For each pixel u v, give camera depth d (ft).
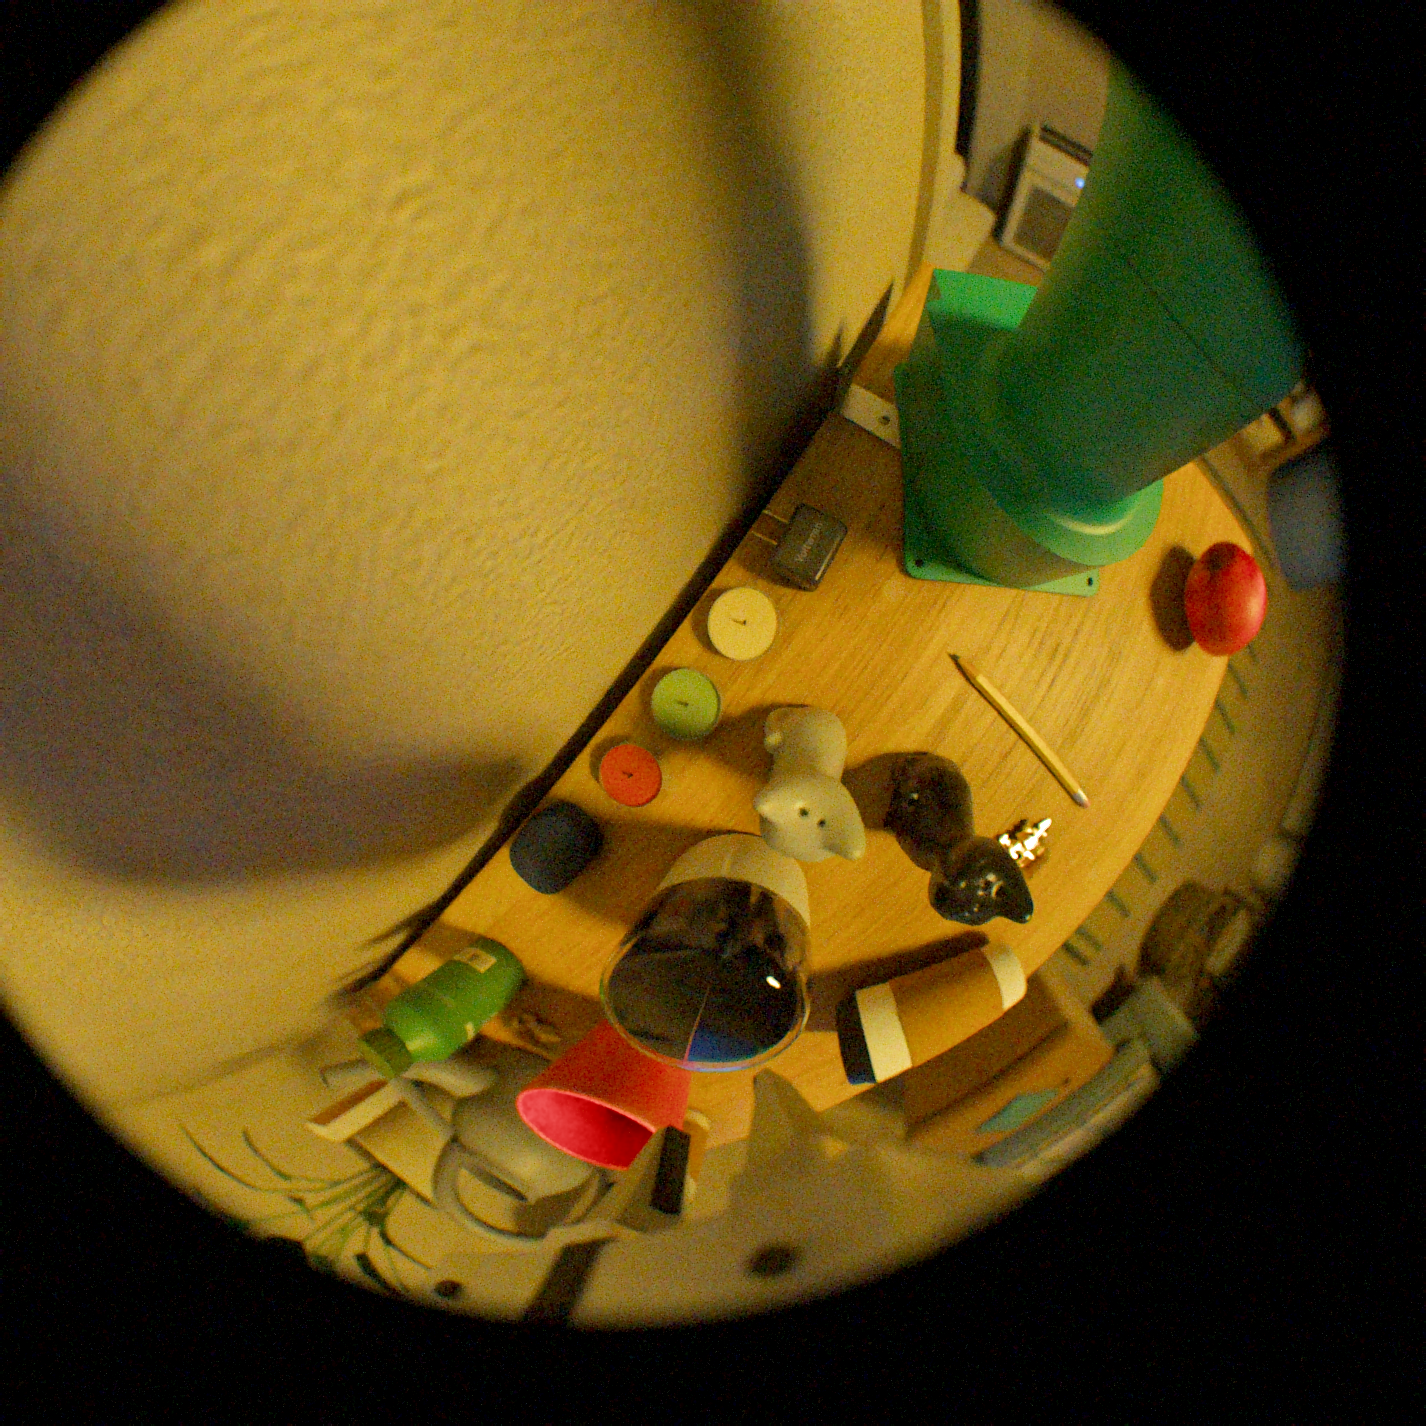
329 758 0.335
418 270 0.165
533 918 0.824
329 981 0.807
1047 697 0.489
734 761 0.709
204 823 0.232
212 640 0.187
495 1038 0.823
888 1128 1.522
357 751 0.365
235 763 0.241
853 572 0.667
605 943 0.750
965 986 0.353
